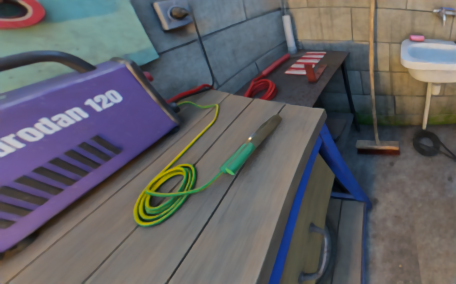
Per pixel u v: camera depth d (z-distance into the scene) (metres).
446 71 0.704
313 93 0.504
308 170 0.210
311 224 0.157
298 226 0.126
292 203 0.130
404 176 0.867
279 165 0.160
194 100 0.151
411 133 1.216
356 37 0.872
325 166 0.286
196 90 0.160
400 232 0.536
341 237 0.355
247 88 0.405
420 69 0.672
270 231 0.073
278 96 0.435
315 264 0.110
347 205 0.500
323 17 0.777
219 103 0.193
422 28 0.922
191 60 0.177
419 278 0.322
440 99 1.203
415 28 0.914
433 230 0.566
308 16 0.752
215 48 0.272
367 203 0.573
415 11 0.867
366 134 1.123
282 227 0.090
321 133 0.292
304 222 0.144
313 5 0.731
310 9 0.737
